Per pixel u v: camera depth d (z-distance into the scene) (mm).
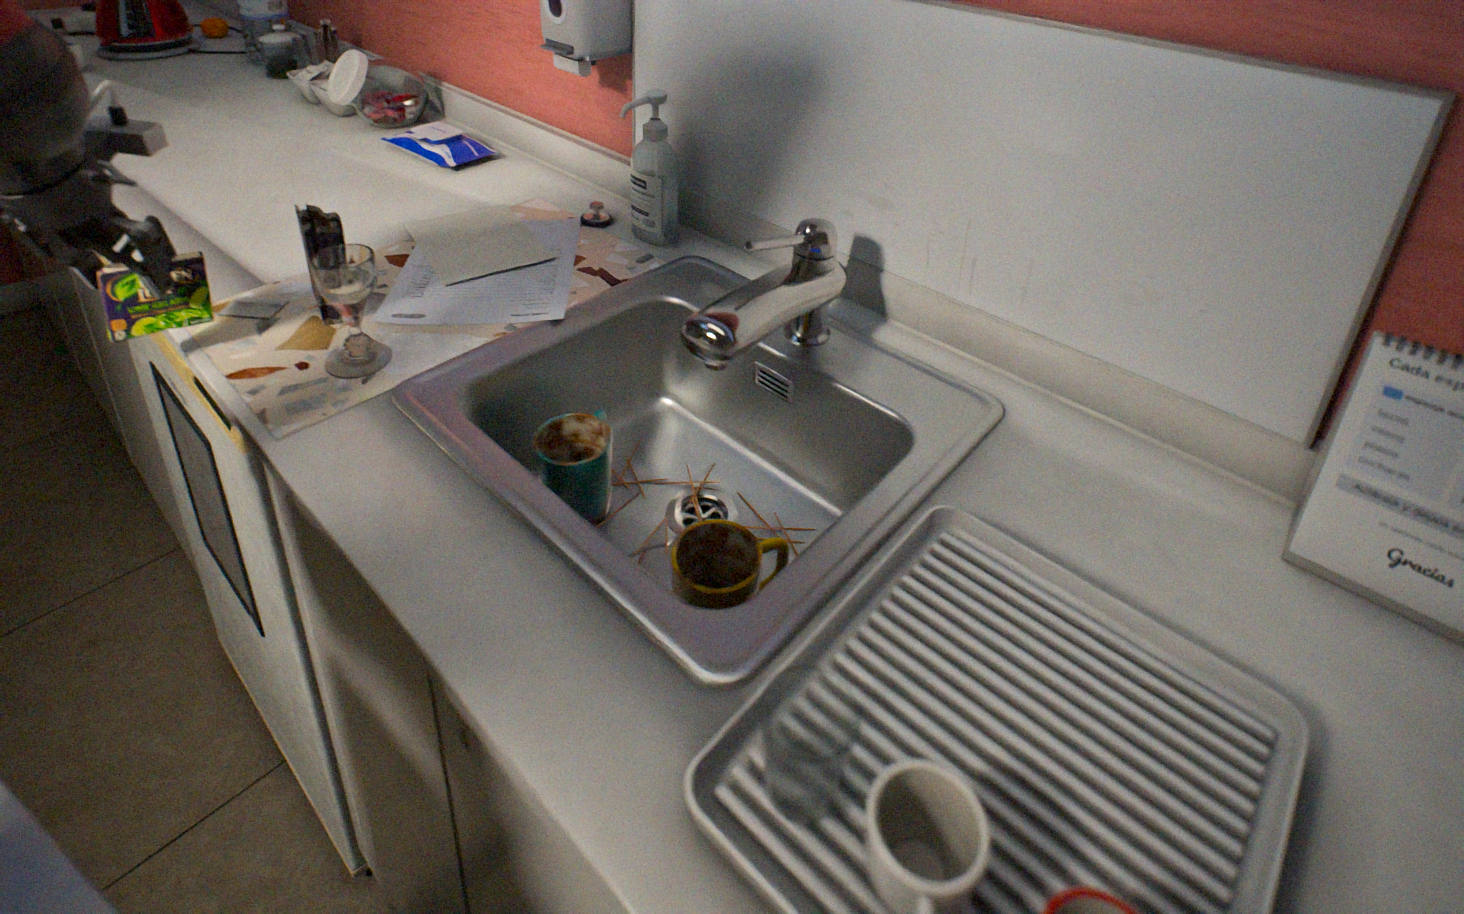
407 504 670
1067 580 610
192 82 1717
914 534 644
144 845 1175
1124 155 739
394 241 1098
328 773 1036
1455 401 578
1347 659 578
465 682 531
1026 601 597
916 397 837
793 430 913
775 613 591
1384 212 618
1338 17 618
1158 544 670
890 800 432
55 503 1753
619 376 997
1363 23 608
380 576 604
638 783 479
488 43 1439
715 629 576
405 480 695
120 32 1822
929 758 489
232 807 1228
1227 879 440
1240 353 717
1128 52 713
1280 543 677
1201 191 703
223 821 1210
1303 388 690
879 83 896
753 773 484
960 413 816
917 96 869
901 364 890
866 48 895
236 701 1378
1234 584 635
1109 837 452
